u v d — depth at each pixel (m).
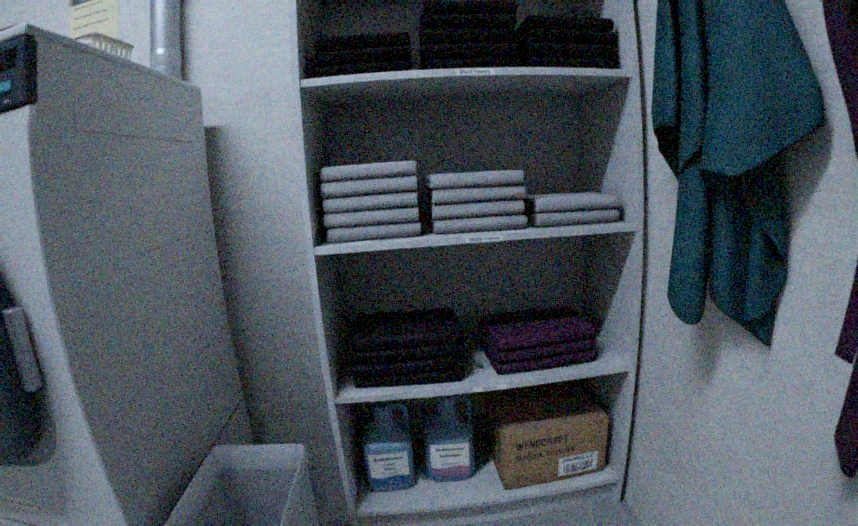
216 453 0.957
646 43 0.960
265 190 1.324
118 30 1.177
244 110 1.273
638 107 0.992
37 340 0.561
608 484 1.227
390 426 1.237
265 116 1.282
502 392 1.402
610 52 1.002
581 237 1.413
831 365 0.515
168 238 0.957
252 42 1.235
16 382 0.529
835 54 0.406
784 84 0.497
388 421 1.233
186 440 0.927
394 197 1.028
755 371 0.692
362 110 1.285
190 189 1.086
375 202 1.025
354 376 1.114
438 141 1.320
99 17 1.156
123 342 0.740
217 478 0.938
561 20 0.980
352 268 1.370
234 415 1.236
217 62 1.236
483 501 1.166
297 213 1.346
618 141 1.100
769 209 0.591
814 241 0.548
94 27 1.161
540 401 1.322
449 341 1.103
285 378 1.442
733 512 0.721
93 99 0.666
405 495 1.209
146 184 0.865
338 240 1.034
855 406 0.429
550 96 1.295
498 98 1.310
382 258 1.372
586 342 1.151
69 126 0.603
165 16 1.105
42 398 0.589
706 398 0.844
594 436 1.202
